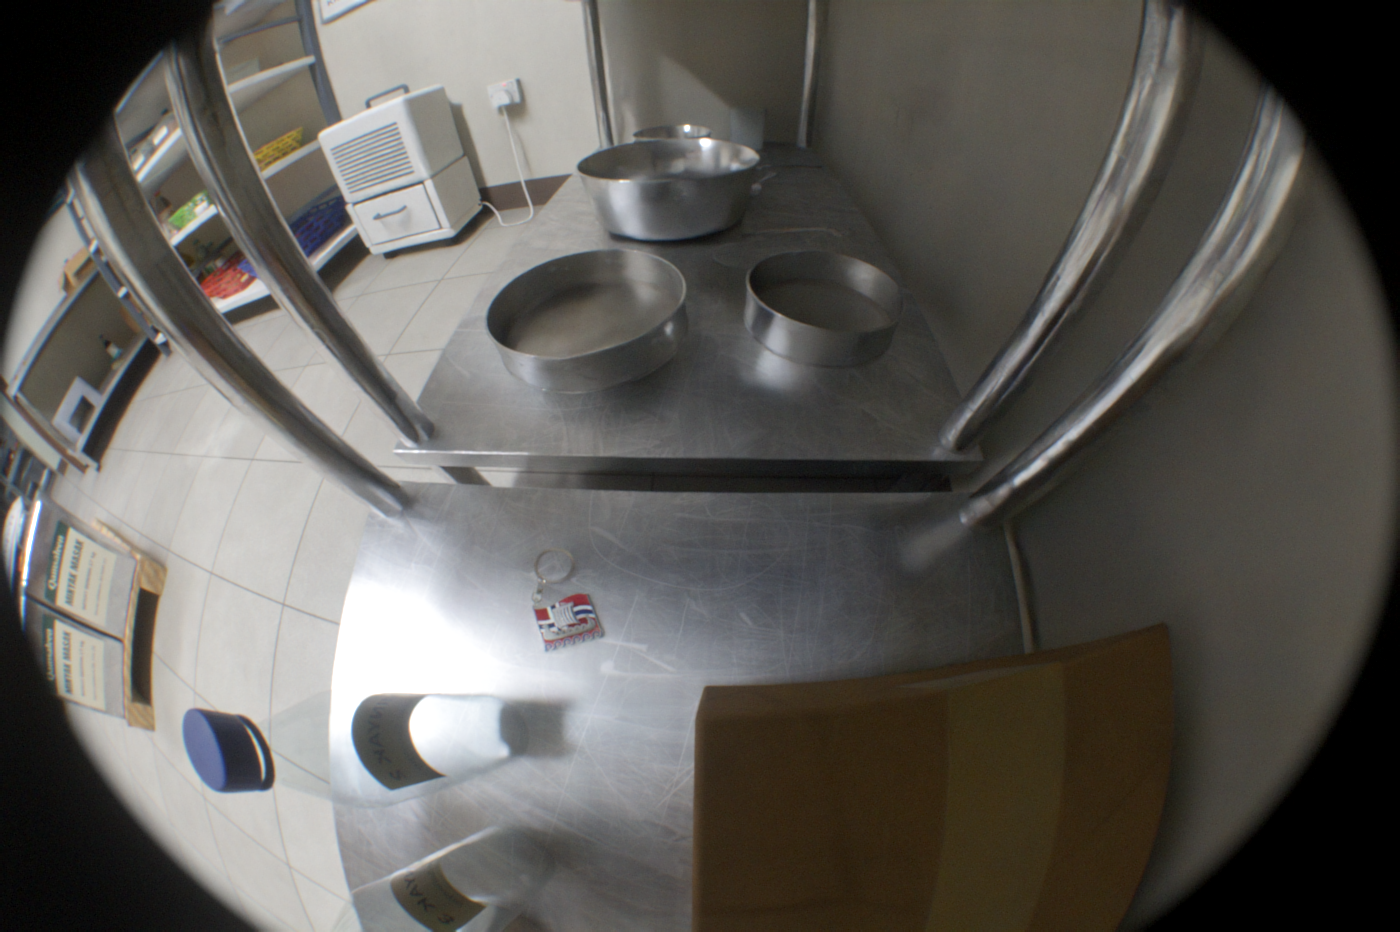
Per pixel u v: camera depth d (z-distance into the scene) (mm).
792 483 590
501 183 1065
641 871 172
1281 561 67
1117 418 163
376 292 935
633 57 716
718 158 591
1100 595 209
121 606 272
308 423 220
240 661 388
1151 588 163
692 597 296
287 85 470
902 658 263
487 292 513
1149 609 160
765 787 91
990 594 285
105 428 770
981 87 250
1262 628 67
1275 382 77
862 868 70
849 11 452
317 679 403
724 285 498
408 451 371
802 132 851
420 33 508
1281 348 68
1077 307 191
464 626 280
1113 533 208
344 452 259
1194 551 133
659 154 600
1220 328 89
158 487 579
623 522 330
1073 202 207
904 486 448
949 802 81
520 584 301
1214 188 76
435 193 842
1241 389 102
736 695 170
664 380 411
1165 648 95
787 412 387
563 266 468
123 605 279
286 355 819
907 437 370
